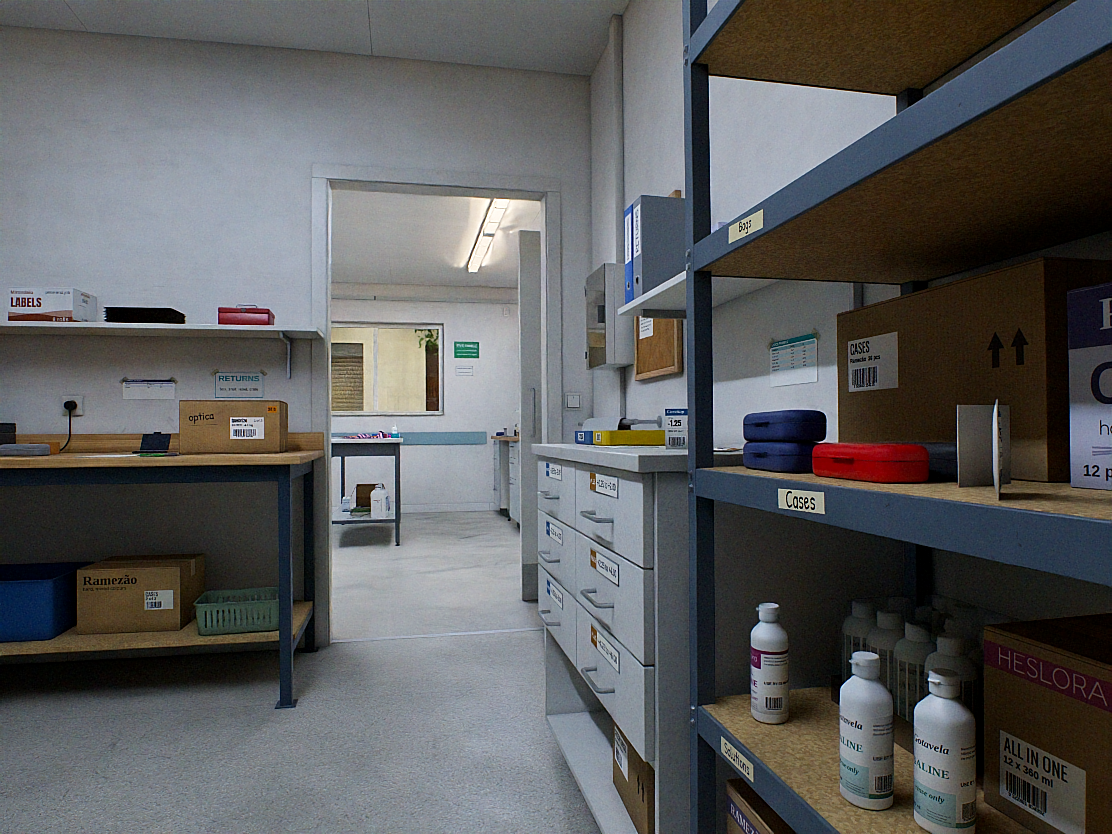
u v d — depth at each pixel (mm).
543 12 2940
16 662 2915
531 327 4040
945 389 922
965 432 729
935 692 770
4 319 2939
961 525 592
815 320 1580
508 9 2917
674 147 2399
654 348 2557
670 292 1864
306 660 2982
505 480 7901
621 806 1621
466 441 8511
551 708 2155
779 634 1064
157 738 2212
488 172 3368
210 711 2431
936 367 938
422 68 3312
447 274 7914
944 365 923
